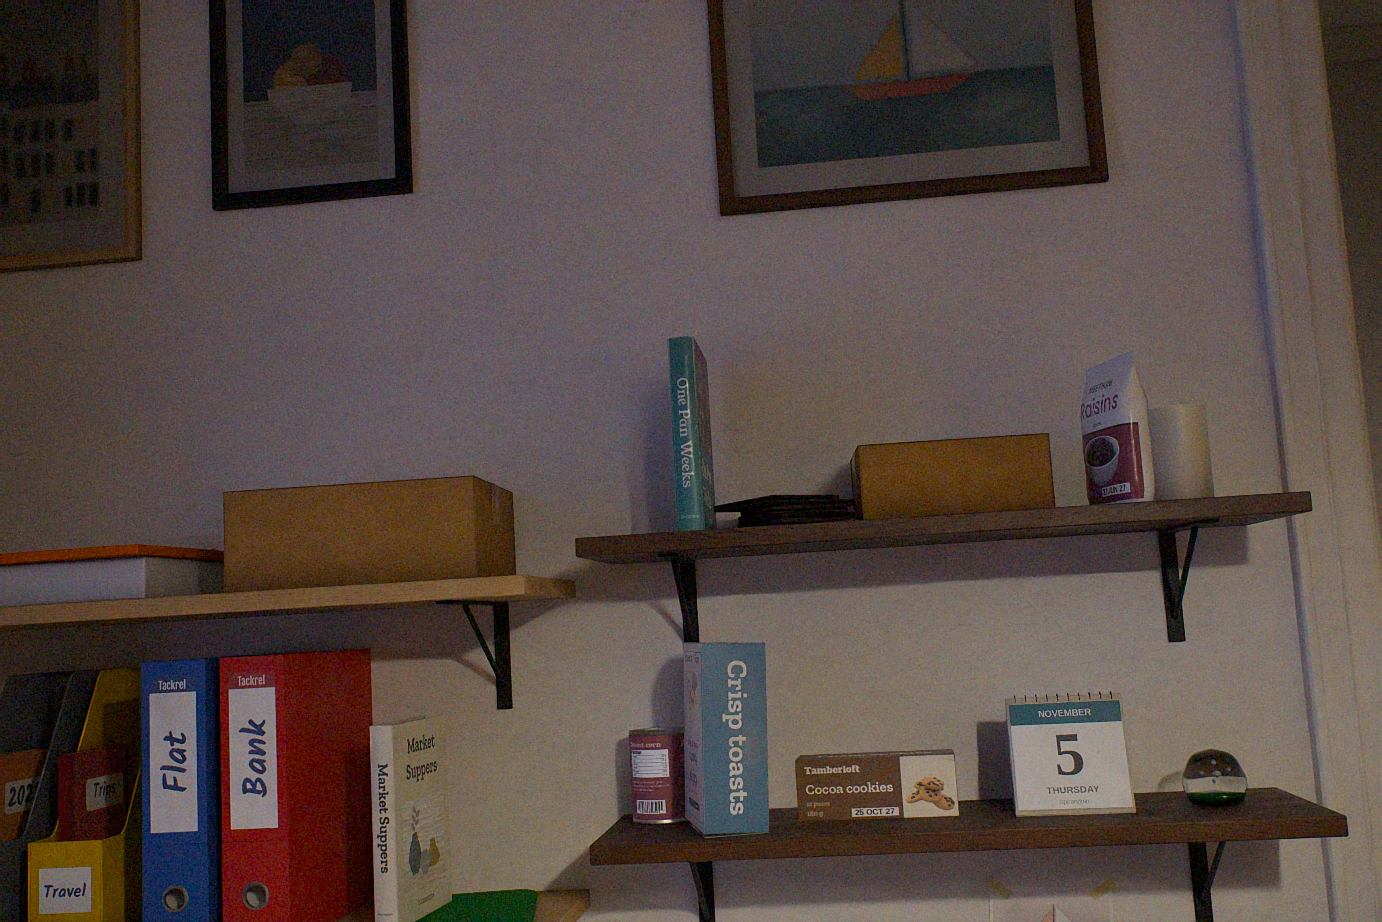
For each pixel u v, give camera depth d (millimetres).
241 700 1535
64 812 1630
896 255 1799
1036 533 1615
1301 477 1691
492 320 1851
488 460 1830
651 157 1852
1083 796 1545
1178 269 1756
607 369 1826
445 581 1522
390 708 1807
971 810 1620
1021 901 1689
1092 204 1777
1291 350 1710
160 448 1884
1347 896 1631
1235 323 1740
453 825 1780
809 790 1612
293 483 1857
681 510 1589
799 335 1801
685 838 1533
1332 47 3467
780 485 1782
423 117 1895
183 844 1527
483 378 1843
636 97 1864
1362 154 3445
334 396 1864
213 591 1774
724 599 1774
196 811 1527
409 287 1870
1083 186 1781
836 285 1803
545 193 1863
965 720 1722
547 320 1842
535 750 1779
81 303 1922
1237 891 1664
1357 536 1688
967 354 1774
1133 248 1765
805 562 1767
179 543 1866
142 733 1543
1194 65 1783
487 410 1838
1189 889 1670
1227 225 1755
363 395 1860
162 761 1537
